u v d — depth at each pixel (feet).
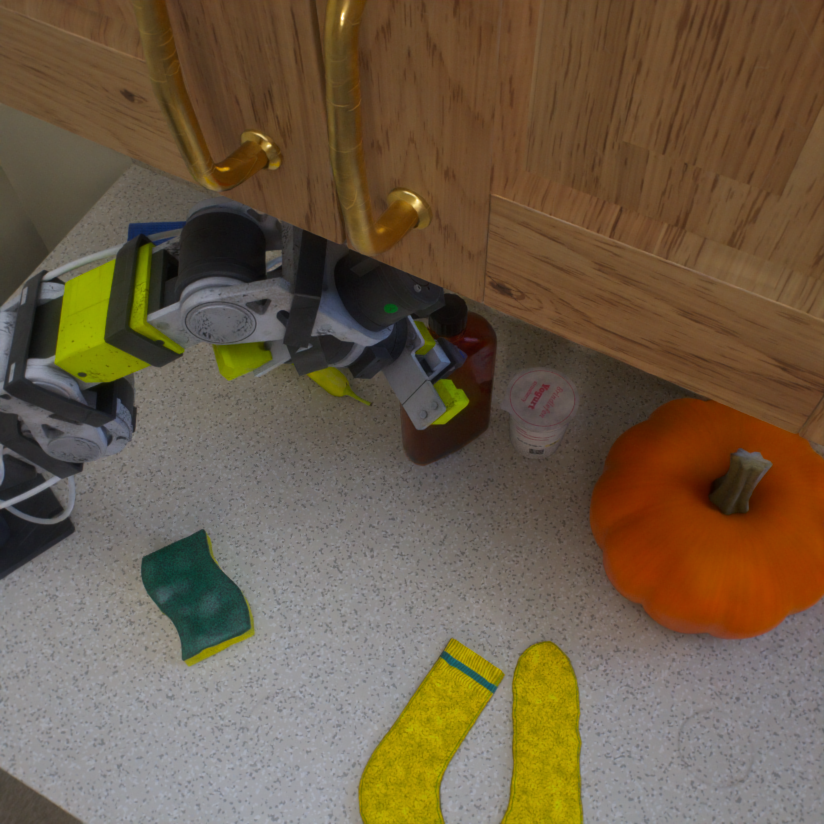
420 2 0.963
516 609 2.757
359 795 2.499
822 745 2.542
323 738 2.592
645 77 0.903
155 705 2.652
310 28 1.073
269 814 2.500
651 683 2.638
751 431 2.505
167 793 2.534
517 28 0.939
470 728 2.577
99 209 3.592
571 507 2.913
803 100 0.839
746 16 0.803
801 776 2.504
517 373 3.164
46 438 2.194
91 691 2.677
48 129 3.962
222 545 2.887
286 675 2.682
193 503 2.962
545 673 2.631
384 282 1.881
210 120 1.314
